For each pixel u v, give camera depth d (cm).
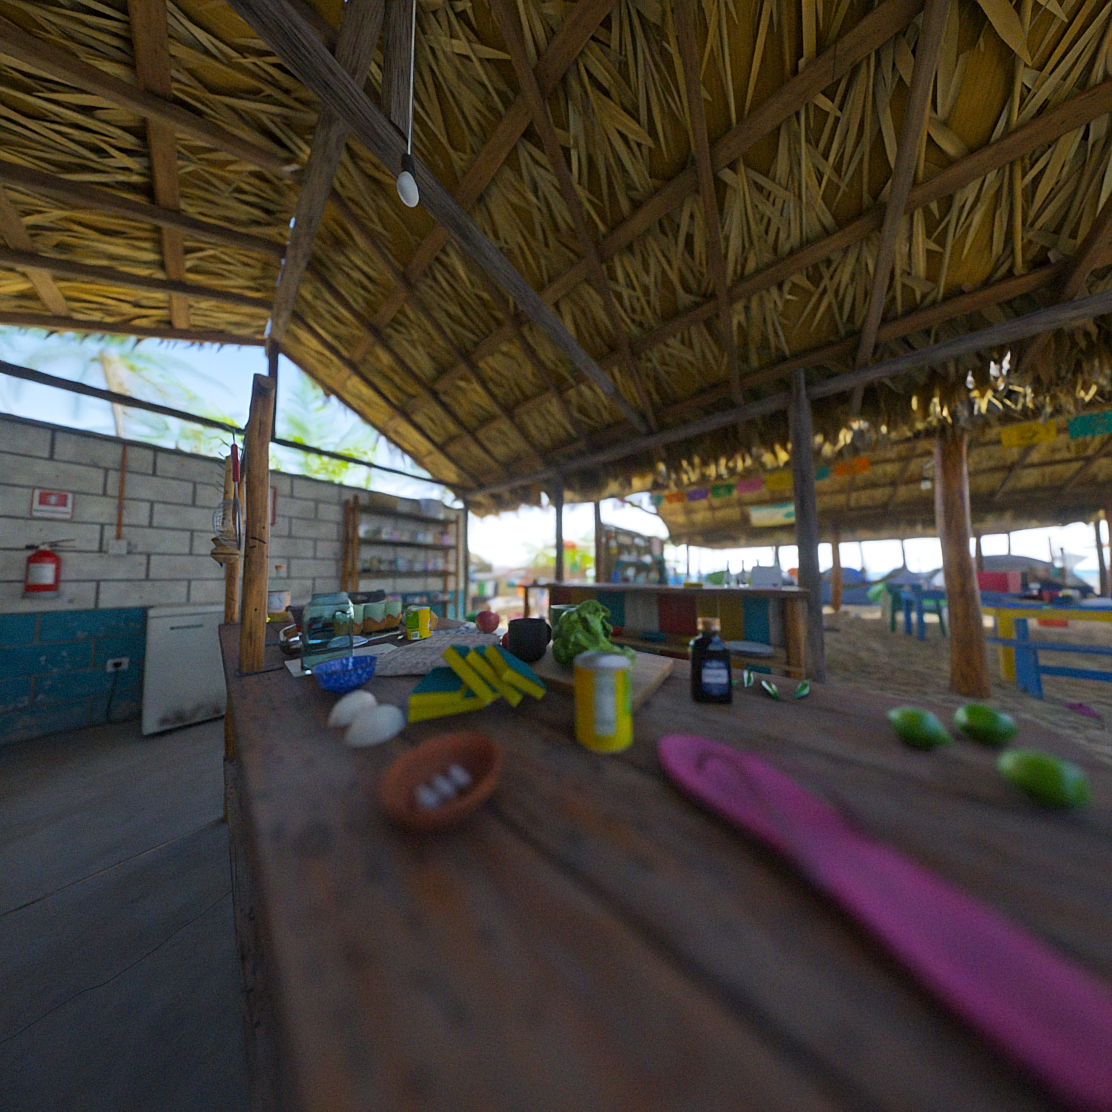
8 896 91.1
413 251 207.1
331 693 51.3
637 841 22.7
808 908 18.1
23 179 137.9
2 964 75.0
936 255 146.9
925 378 187.0
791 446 200.2
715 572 1174.8
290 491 283.1
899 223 132.5
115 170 153.3
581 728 35.7
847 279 160.5
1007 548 1093.9
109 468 205.0
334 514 310.8
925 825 23.9
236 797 99.6
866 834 23.2
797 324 185.0
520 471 387.0
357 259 219.2
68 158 144.7
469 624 120.9
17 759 159.9
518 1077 12.0
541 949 16.1
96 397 205.0
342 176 180.7
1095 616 235.9
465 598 442.9
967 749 34.0
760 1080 11.9
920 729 33.5
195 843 109.6
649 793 27.7
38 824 117.9
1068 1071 11.3
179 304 233.0
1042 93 107.7
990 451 516.2
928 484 280.6
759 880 19.8
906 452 559.6
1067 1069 11.4
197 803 129.0
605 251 173.2
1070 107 105.7
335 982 14.8
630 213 162.0
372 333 257.5
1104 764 31.1
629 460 304.8
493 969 15.3
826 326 181.7
